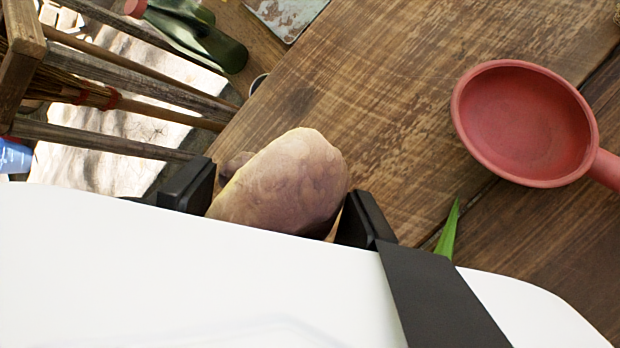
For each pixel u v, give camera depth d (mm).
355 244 99
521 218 208
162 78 774
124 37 1843
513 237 210
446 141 236
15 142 2420
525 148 206
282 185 95
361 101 268
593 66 191
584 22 195
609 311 176
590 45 192
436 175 237
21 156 2214
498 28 223
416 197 243
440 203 234
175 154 698
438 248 221
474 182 225
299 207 101
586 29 194
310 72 291
